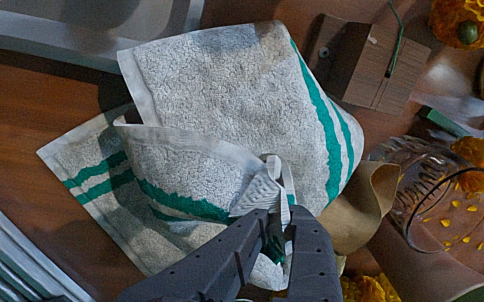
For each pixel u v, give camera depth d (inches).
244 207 4.68
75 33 7.06
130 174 9.35
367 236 7.71
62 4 6.82
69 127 8.44
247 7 7.68
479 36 7.38
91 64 6.82
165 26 7.54
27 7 6.67
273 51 6.09
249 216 4.38
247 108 6.15
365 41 6.93
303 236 3.79
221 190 5.18
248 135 6.43
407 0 8.18
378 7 8.18
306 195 7.21
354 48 7.35
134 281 11.97
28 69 7.44
